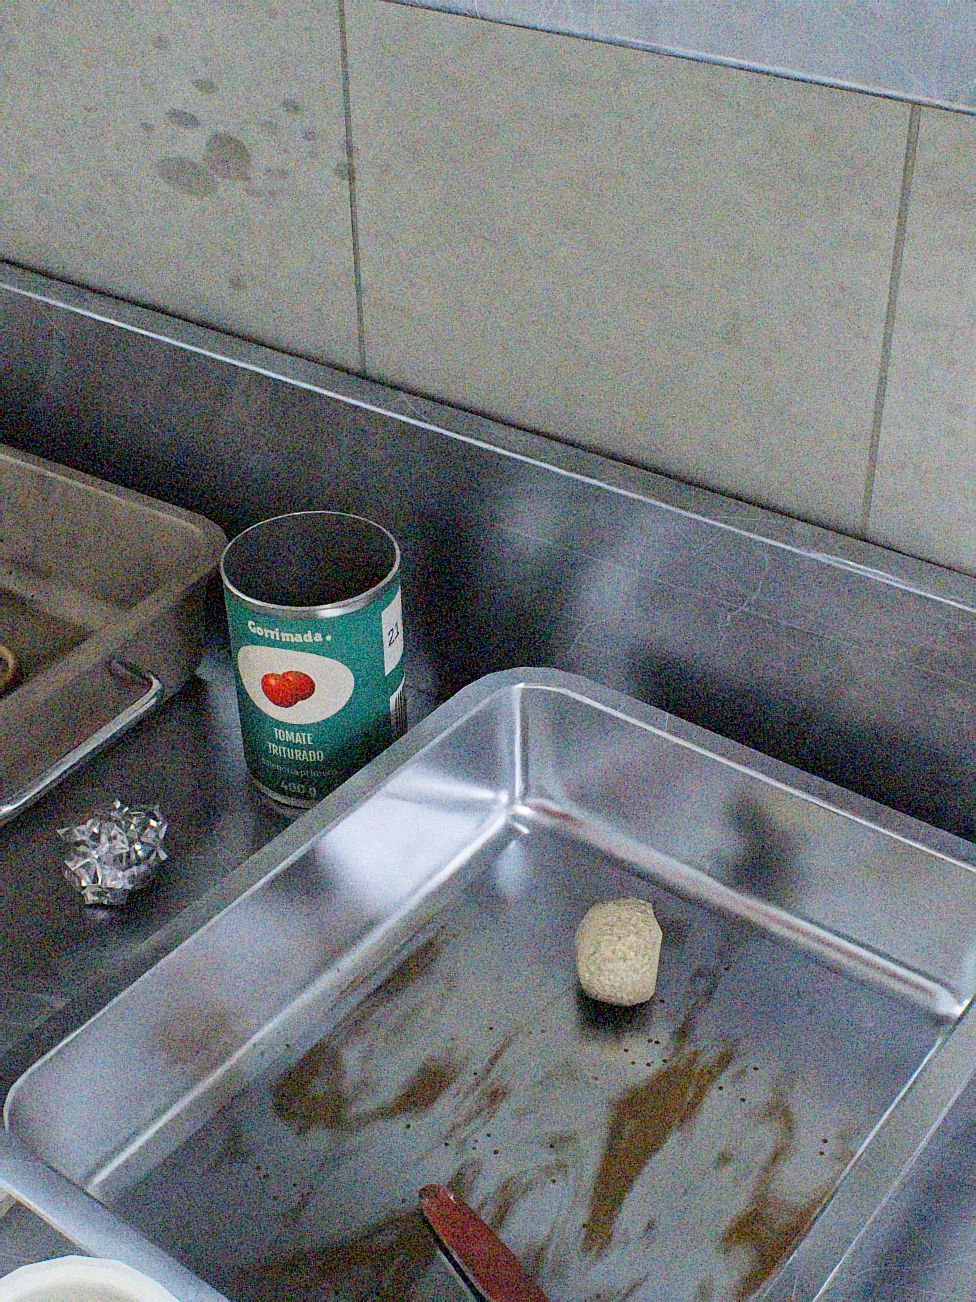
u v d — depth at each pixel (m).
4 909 0.742
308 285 0.806
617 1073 0.665
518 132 0.695
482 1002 0.695
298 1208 0.618
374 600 0.740
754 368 0.685
